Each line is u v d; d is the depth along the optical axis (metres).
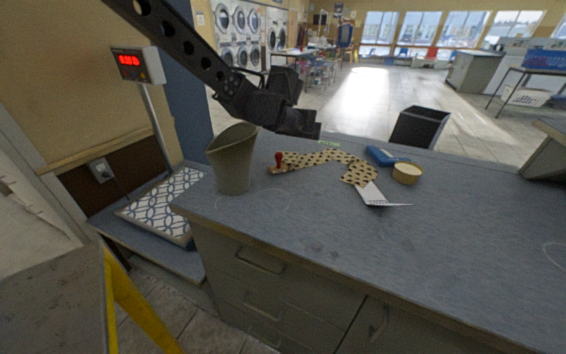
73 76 0.858
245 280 0.663
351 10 9.748
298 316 0.640
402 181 0.630
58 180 0.889
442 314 0.344
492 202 0.575
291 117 0.439
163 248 0.907
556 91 4.978
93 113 0.952
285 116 0.417
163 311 1.145
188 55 0.254
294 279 0.534
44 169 0.835
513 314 0.344
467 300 0.361
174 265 0.843
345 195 0.586
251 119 0.351
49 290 0.324
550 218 0.529
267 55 7.859
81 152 0.937
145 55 0.844
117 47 0.880
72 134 0.902
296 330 0.705
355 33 10.137
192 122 1.654
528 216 0.533
